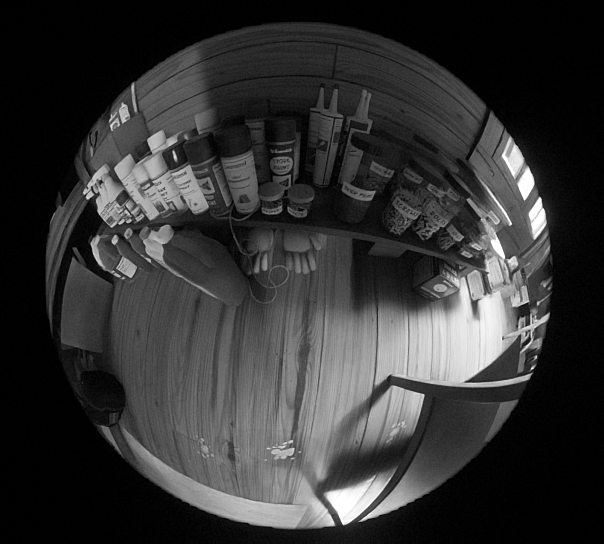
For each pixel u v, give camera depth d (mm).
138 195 251
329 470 231
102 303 359
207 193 281
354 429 317
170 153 175
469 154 178
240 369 395
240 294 441
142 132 178
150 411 254
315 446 291
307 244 533
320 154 312
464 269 457
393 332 454
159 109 145
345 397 370
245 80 166
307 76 165
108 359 285
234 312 464
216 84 151
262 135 269
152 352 372
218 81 143
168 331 415
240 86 180
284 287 505
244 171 249
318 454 274
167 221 347
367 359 420
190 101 178
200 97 178
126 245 334
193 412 308
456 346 415
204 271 276
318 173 366
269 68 133
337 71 134
